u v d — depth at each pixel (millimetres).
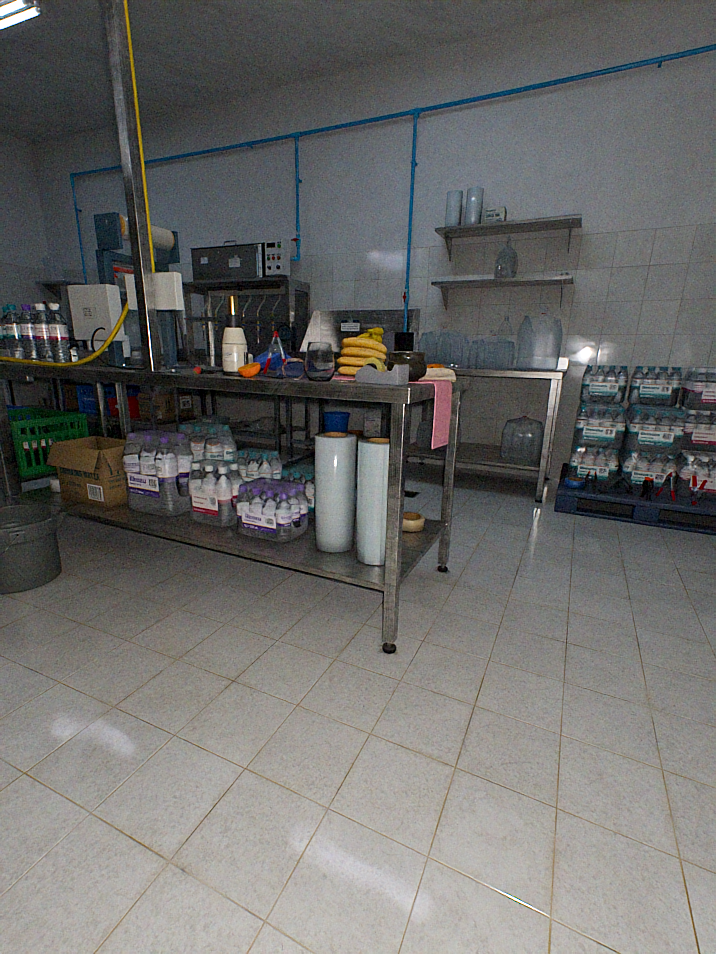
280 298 4076
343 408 4111
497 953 726
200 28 3077
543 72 2974
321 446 1499
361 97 3459
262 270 3750
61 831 889
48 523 1746
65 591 1733
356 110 3494
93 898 785
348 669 1341
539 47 2955
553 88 2971
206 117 4022
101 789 970
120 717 1154
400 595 1756
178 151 4214
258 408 4501
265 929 747
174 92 3835
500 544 2256
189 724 1136
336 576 1444
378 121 3446
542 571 1985
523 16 2898
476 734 1127
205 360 4609
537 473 3541
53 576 1801
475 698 1243
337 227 3757
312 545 1643
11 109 4243
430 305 3587
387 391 1199
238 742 1087
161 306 1506
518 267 3274
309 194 3793
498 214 3069
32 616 1572
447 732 1130
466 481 3367
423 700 1230
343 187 3664
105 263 1782
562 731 1145
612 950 737
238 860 842
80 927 748
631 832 913
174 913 766
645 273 2983
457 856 857
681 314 2955
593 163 2969
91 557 2013
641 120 2829
